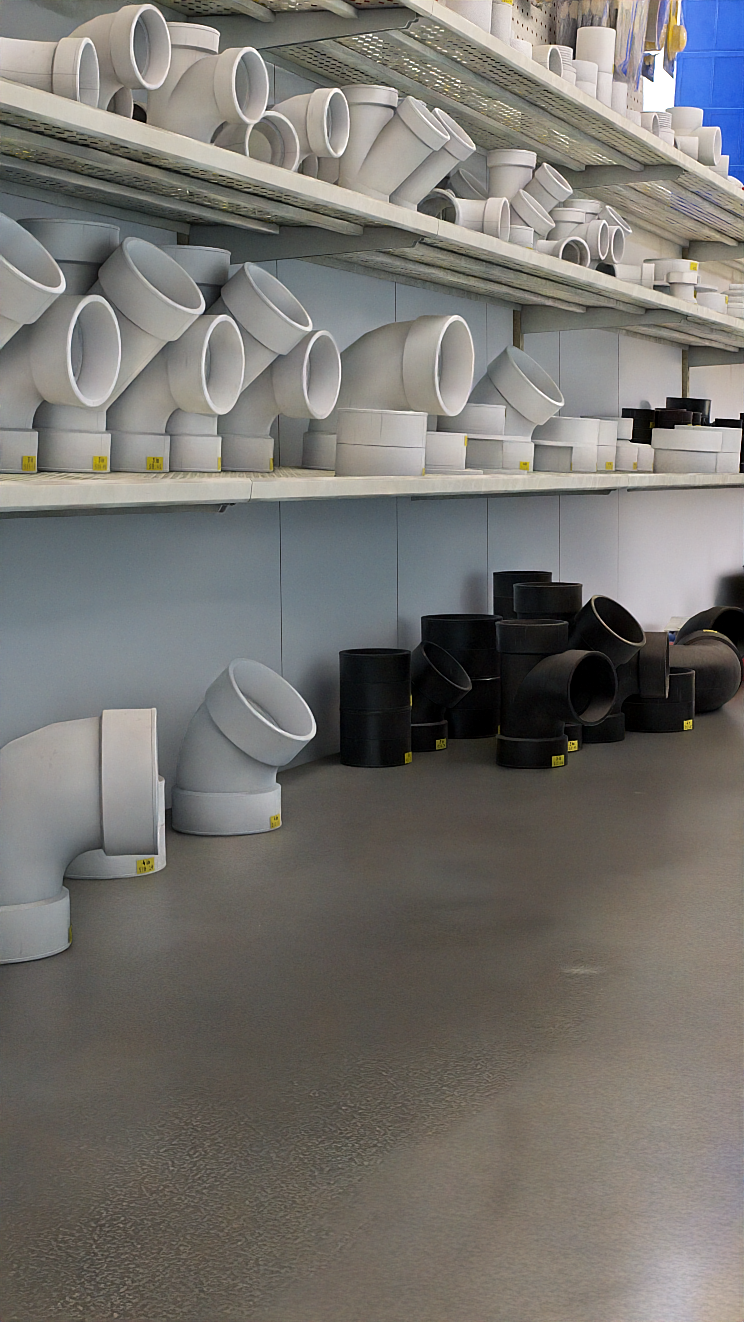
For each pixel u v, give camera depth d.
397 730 2.587
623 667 2.779
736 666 3.141
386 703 2.576
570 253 2.728
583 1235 0.987
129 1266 0.953
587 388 3.787
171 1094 1.221
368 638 2.816
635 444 3.630
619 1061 1.282
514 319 3.362
